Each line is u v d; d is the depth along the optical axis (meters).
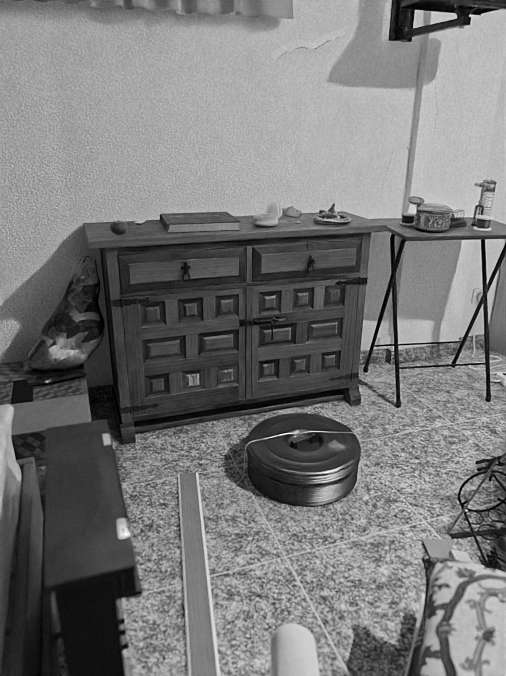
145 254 1.848
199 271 1.924
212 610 1.354
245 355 2.126
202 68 2.023
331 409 2.322
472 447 2.062
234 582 1.447
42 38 1.826
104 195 2.070
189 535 1.593
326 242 2.060
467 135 2.444
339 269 2.114
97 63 1.905
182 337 2.014
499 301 2.859
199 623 1.315
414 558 1.533
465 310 2.867
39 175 1.972
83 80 1.910
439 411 2.316
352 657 1.248
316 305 2.147
